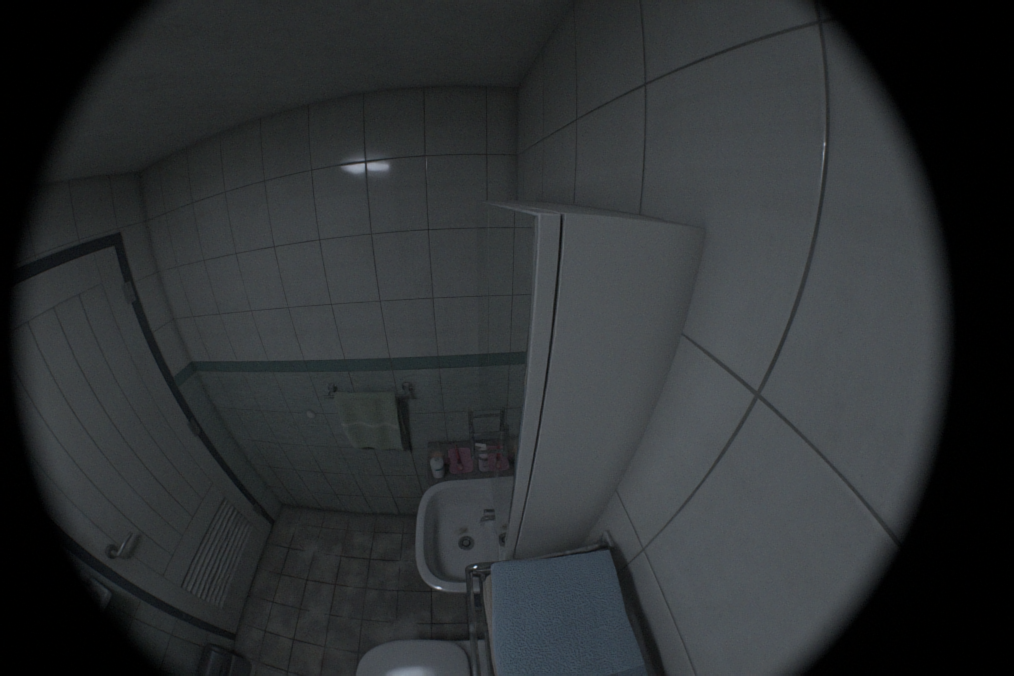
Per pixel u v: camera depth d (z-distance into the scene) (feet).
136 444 2.070
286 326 3.365
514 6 1.029
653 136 0.739
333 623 3.184
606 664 0.508
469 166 2.762
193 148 2.115
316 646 2.697
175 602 1.615
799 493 0.314
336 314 3.369
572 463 0.970
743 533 0.430
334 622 3.206
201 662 1.290
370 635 3.120
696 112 0.529
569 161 1.467
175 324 3.099
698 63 0.449
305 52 1.241
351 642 2.929
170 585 1.701
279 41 1.008
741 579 0.382
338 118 2.357
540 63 1.620
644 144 0.797
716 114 0.467
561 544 1.365
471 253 3.199
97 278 1.622
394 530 5.221
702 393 0.661
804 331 0.353
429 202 2.899
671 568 0.656
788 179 0.336
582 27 0.940
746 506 0.446
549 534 1.267
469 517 3.552
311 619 3.145
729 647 0.308
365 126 2.444
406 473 4.855
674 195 0.712
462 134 2.598
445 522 3.468
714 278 0.606
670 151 0.681
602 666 0.505
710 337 0.634
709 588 0.471
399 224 2.973
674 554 0.662
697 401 0.680
